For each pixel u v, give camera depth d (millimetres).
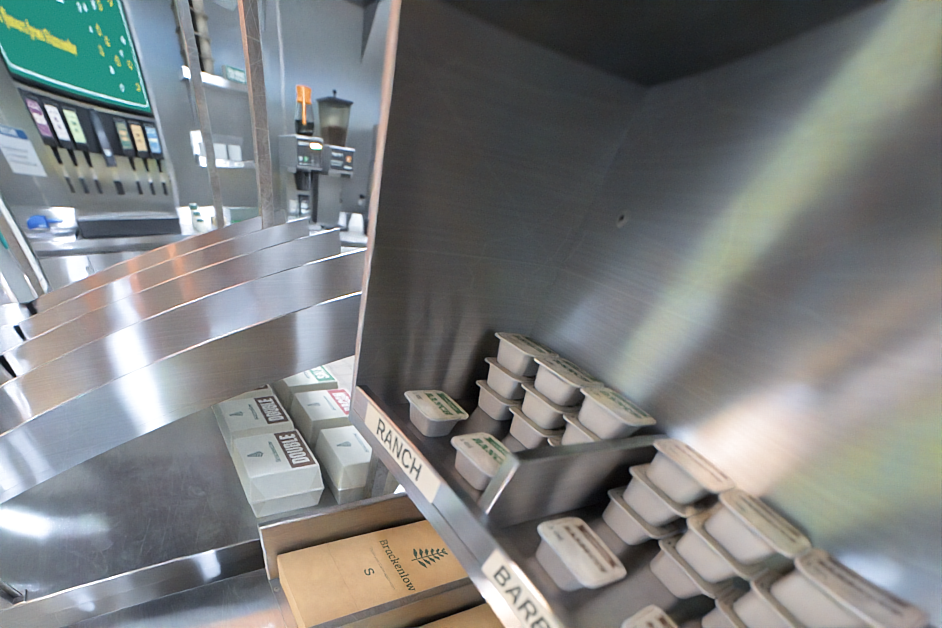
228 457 585
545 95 145
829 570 137
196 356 265
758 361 153
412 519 451
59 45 1388
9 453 263
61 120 1473
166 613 415
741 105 139
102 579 433
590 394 207
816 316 135
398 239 181
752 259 144
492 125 147
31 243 1685
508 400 280
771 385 152
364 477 499
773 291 142
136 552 460
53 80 1434
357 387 265
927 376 121
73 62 1418
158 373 264
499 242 198
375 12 1735
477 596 388
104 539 468
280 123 1996
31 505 495
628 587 204
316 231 2300
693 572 188
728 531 163
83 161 1652
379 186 155
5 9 1326
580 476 197
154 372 262
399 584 390
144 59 1677
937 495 125
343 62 1892
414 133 141
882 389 127
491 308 242
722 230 149
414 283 209
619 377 222
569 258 216
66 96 1472
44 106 1477
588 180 180
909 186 118
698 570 185
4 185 1818
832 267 129
